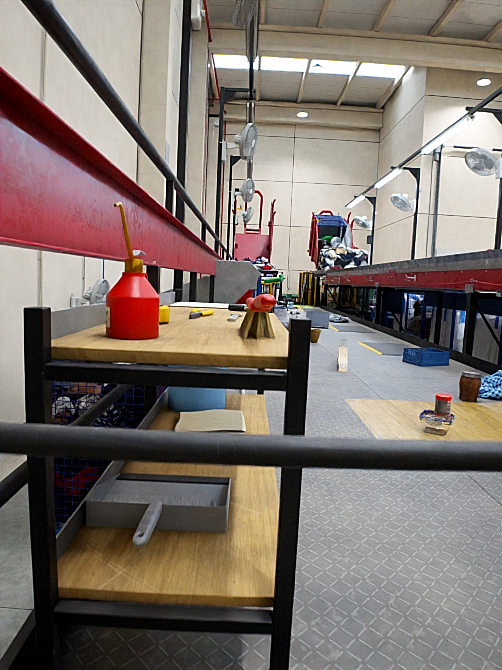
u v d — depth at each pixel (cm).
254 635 83.6
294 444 36.2
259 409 148.5
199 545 70.5
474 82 1436.2
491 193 1477.9
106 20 565.8
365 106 1948.6
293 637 83.4
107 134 602.5
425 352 387.9
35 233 70.8
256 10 338.0
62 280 480.2
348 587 98.6
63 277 482.4
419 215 1484.4
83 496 286.7
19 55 360.6
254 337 72.4
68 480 272.3
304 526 124.0
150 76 751.0
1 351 362.1
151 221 155.7
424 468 36.3
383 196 1883.9
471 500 142.2
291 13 1278.9
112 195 110.1
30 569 263.2
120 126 659.6
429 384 316.3
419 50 1328.5
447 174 1469.8
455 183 1473.3
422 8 1212.0
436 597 95.7
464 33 1320.1
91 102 534.8
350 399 266.0
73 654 76.4
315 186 1986.3
